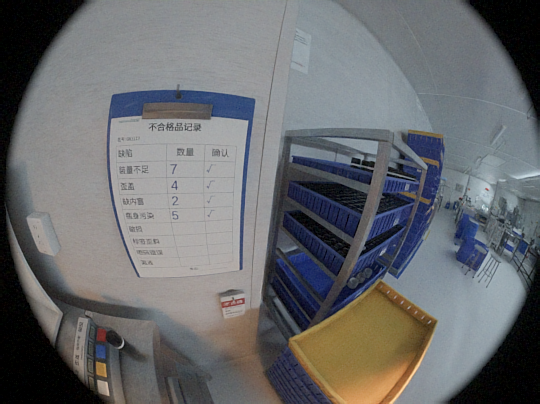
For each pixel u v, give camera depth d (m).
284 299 0.712
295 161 0.621
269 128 0.236
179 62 0.139
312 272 0.801
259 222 0.284
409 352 0.140
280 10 0.155
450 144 2.357
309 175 0.821
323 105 0.723
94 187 0.126
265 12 0.149
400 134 1.263
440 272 1.137
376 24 0.563
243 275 0.312
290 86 0.611
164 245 0.199
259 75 0.199
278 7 0.150
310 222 0.633
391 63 0.913
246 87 0.199
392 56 0.886
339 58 0.663
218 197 0.222
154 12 0.066
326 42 0.590
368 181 0.336
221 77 0.177
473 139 1.274
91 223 0.130
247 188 0.255
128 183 0.150
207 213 0.221
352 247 0.335
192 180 0.196
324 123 0.761
